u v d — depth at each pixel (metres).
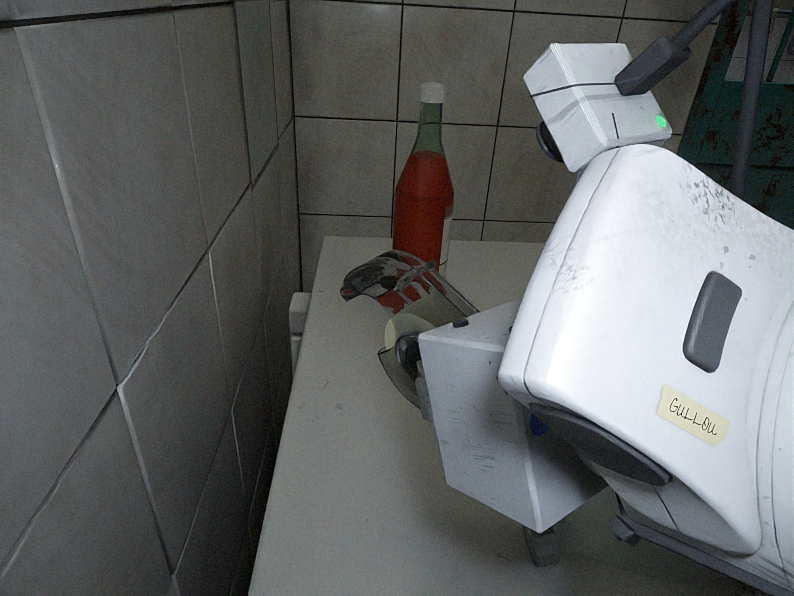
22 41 0.228
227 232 0.561
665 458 0.105
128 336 0.334
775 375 0.111
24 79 0.228
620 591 0.369
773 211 1.231
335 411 0.510
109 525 0.316
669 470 0.107
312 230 1.134
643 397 0.105
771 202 1.215
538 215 1.138
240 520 0.657
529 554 0.390
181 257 0.426
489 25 0.945
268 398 0.826
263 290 0.763
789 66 4.317
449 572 0.374
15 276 0.226
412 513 0.415
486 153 1.064
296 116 1.014
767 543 0.112
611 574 0.380
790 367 0.109
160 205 0.380
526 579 0.373
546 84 0.158
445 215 0.619
